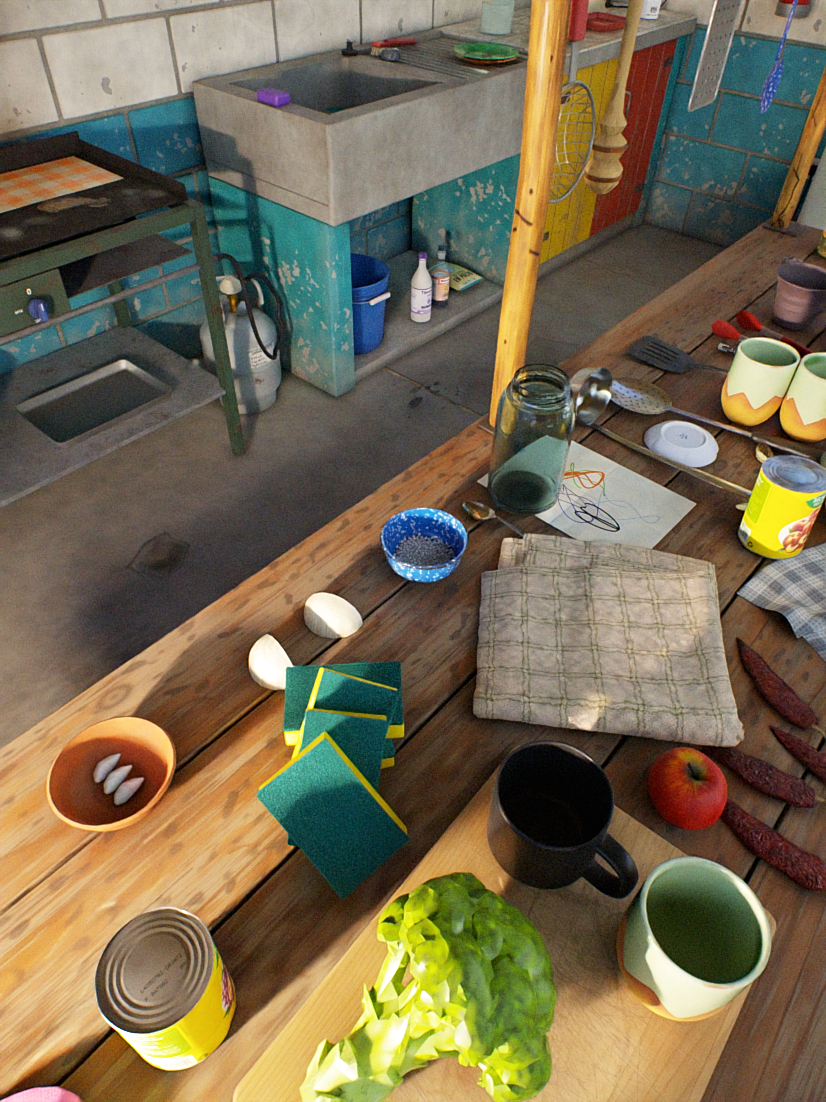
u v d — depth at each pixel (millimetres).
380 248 3324
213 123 2332
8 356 2305
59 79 2044
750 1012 571
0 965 582
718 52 1132
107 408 2153
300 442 2476
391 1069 473
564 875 578
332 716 634
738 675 793
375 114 2126
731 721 711
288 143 2160
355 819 610
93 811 660
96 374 2246
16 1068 536
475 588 873
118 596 1982
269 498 2274
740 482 1023
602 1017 547
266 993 573
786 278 1326
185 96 2334
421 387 2719
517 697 731
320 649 805
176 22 2201
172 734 727
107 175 1974
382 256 3359
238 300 2488
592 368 1062
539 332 3031
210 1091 529
